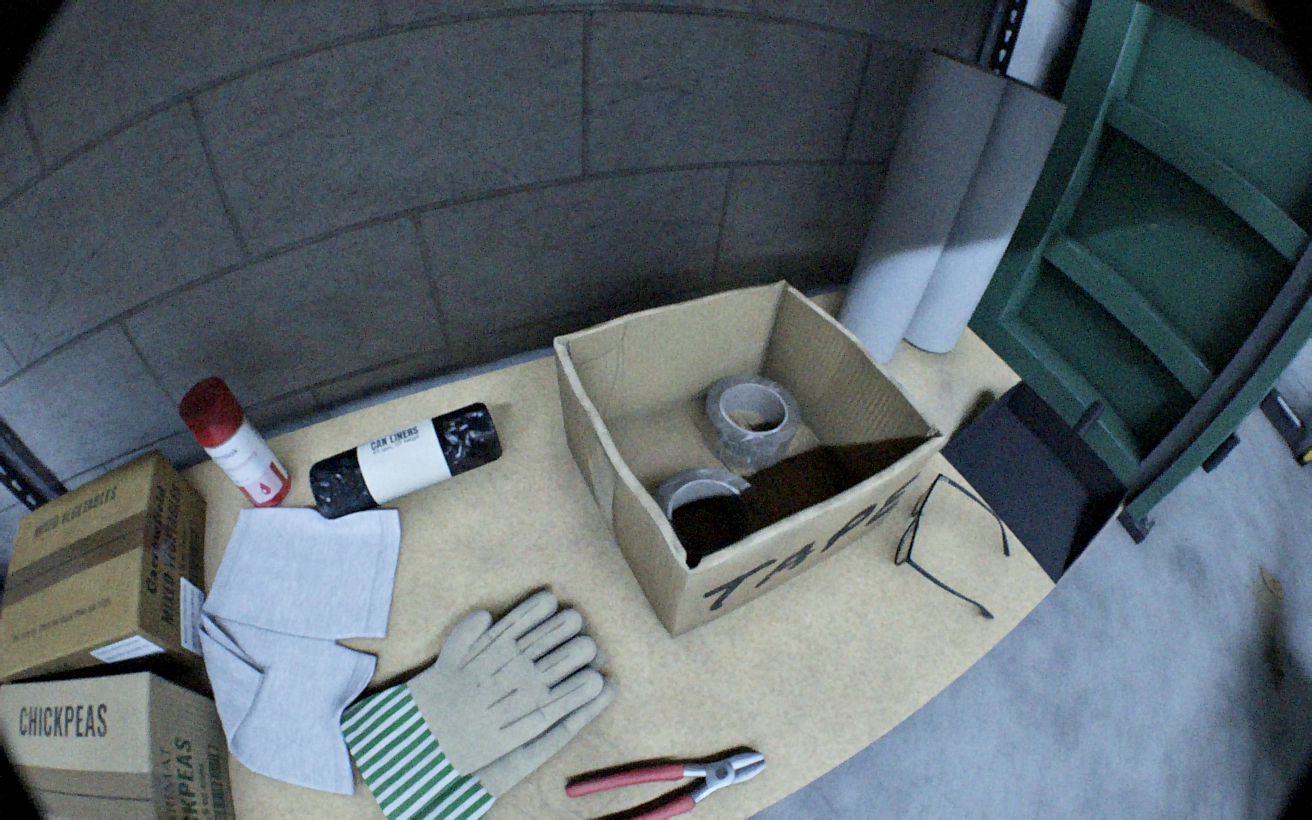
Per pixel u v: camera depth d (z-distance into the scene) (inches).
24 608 8.91
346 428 23.15
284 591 16.93
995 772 18.86
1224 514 30.57
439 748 13.35
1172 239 22.98
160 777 8.02
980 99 16.48
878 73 22.69
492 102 17.17
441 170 18.36
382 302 21.47
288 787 12.02
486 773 13.60
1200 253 21.12
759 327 24.05
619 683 16.69
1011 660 23.12
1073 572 26.94
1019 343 36.17
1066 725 20.06
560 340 19.07
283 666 14.89
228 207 14.43
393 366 24.34
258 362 19.93
